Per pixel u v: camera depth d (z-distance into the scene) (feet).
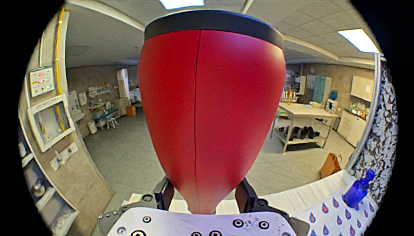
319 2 1.522
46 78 1.012
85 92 8.520
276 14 3.404
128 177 5.076
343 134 7.023
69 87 6.201
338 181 1.190
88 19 1.852
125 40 5.843
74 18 1.225
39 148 0.956
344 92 7.432
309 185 1.360
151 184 4.862
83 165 2.649
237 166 0.200
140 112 15.767
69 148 2.114
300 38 6.142
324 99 10.221
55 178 1.341
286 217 0.203
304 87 14.957
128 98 15.088
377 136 0.635
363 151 0.965
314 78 12.319
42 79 0.875
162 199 0.285
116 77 13.574
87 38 3.191
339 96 8.322
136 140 8.579
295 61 14.356
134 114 14.759
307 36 5.290
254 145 0.184
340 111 8.422
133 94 16.804
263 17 4.029
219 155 0.169
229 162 0.184
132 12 3.336
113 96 13.512
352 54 3.879
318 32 3.993
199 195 0.266
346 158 4.779
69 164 2.034
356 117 5.261
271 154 6.673
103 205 3.098
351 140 5.863
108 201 3.465
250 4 3.079
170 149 0.181
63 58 1.470
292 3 2.158
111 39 4.805
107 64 11.143
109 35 4.168
